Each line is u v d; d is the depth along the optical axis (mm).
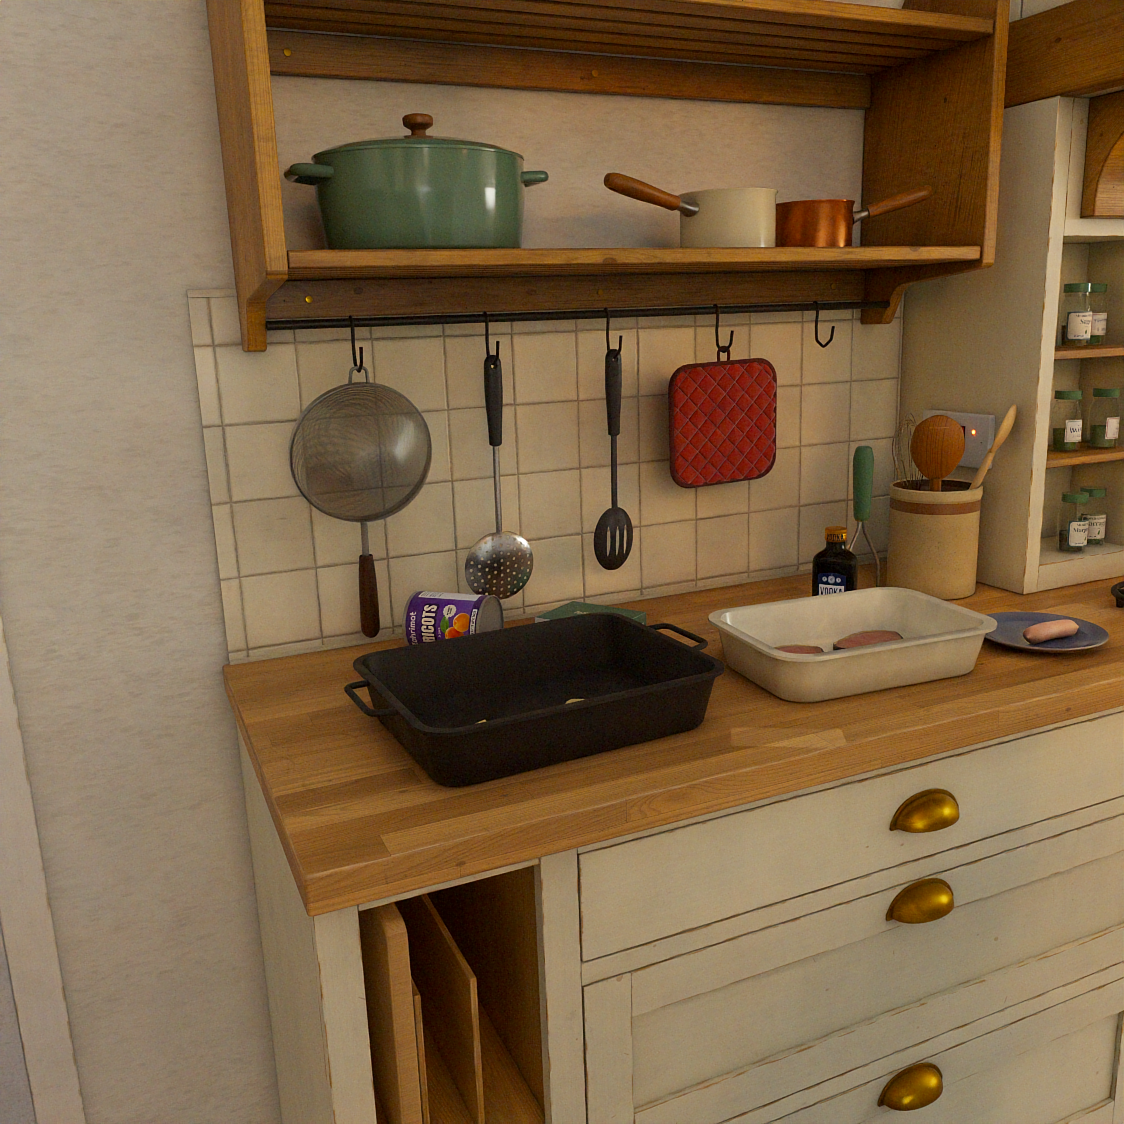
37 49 1184
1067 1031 1407
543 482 1546
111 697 1359
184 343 1311
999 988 1328
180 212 1279
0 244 1207
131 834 1405
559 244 1492
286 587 1417
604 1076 1085
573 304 1500
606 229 1517
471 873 923
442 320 1361
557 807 964
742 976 1138
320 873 864
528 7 1215
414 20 1252
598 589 1621
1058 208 1477
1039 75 1461
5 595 1283
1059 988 1381
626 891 1049
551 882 1009
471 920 1298
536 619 1472
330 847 905
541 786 1008
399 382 1426
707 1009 1137
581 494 1576
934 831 1219
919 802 1187
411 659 1225
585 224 1502
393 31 1296
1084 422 1750
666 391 1602
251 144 1063
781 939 1152
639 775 1025
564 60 1423
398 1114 1044
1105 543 1731
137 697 1373
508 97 1419
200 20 1247
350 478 1281
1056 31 1427
